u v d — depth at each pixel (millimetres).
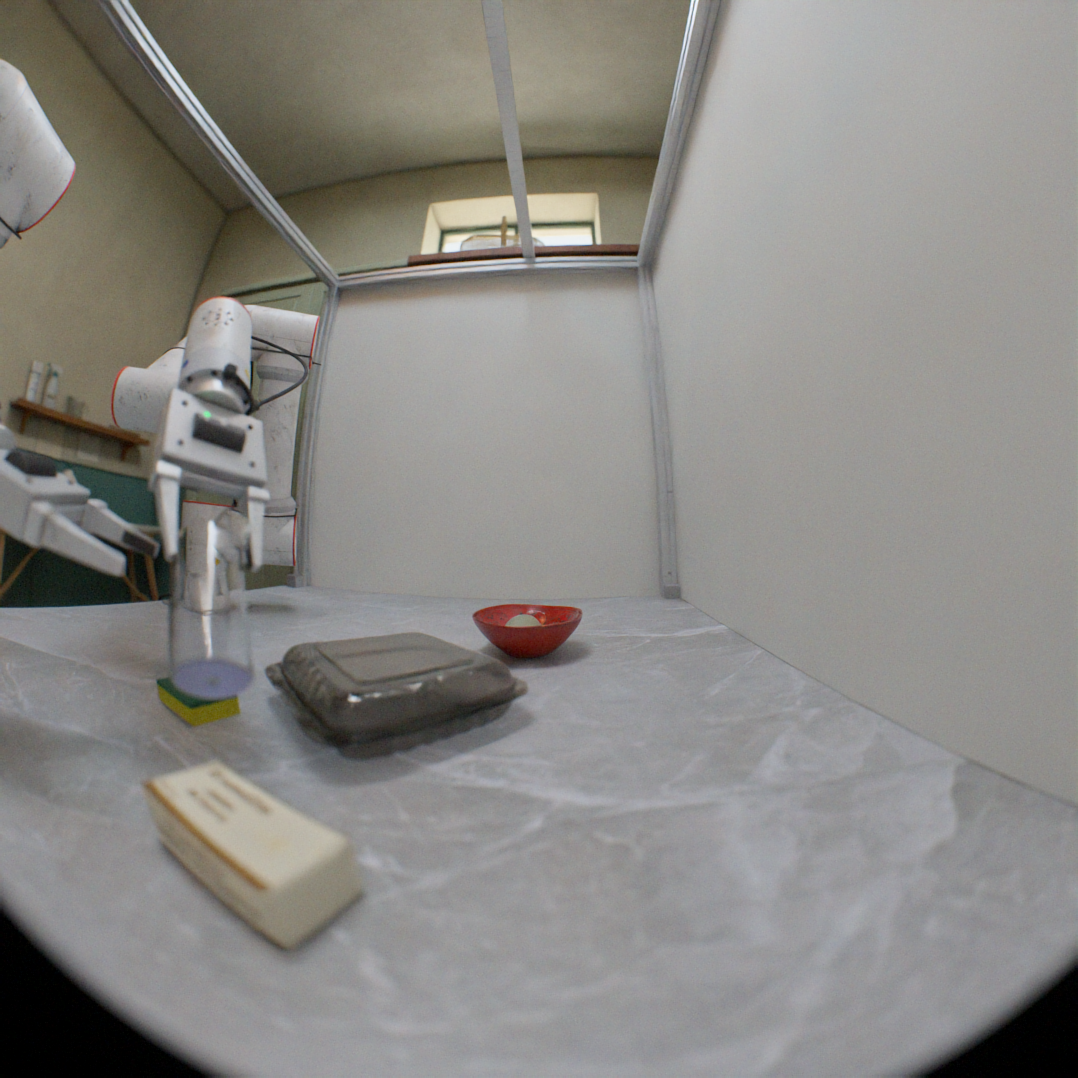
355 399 1235
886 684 262
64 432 1170
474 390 1236
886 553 295
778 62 373
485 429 1205
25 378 920
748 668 456
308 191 2347
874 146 264
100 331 1398
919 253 243
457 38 1496
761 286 541
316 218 2272
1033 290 145
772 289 509
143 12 733
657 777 244
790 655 444
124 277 1524
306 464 1143
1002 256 164
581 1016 50
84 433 1306
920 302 251
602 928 103
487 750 293
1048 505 139
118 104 1102
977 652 174
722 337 713
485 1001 56
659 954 82
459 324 1293
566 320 1290
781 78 379
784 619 473
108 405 1484
